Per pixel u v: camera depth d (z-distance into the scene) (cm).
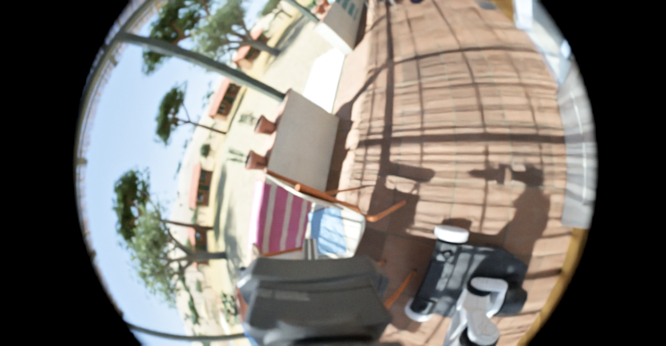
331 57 204.7
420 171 91.3
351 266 9.7
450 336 16.7
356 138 135.0
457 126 77.7
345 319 5.1
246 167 101.3
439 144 85.3
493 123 59.0
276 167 108.6
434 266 55.2
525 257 25.0
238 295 77.7
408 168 97.6
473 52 66.6
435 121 89.4
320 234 76.5
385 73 127.7
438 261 53.5
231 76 80.0
